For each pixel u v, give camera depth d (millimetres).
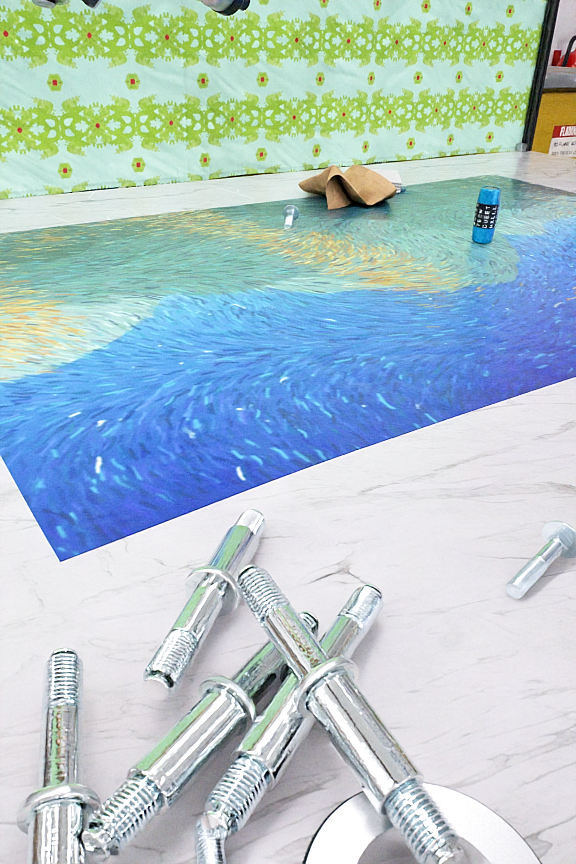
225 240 955
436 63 1516
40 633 340
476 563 395
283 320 705
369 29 1387
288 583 376
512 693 318
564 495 456
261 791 257
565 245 989
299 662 278
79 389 561
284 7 1268
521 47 1632
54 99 1115
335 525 421
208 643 338
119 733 294
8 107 1079
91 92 1147
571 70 2092
